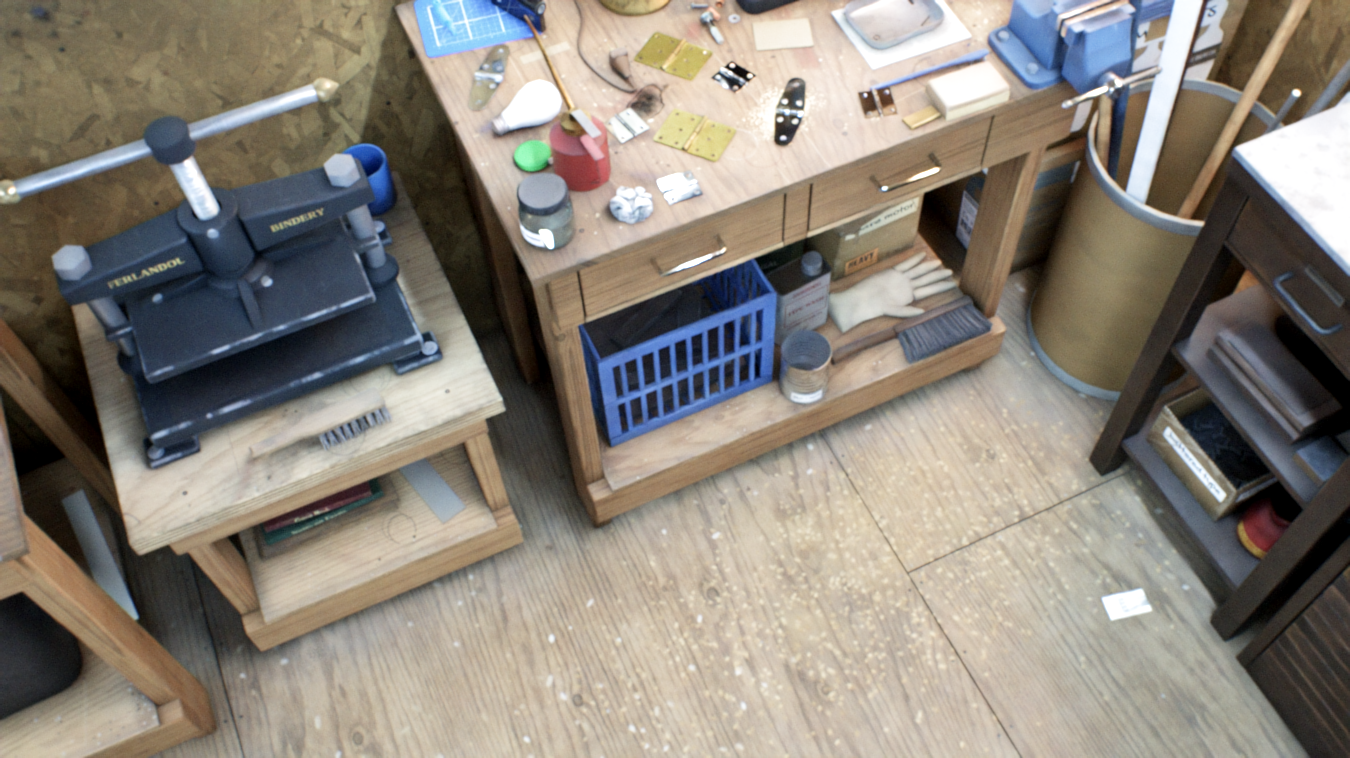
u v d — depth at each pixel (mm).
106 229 2047
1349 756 2060
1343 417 2011
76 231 2024
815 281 2313
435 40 1899
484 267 2529
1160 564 2374
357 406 1834
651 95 1827
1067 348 2526
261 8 1857
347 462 1856
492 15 1926
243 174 2082
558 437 2558
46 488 2292
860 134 1776
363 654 2313
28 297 2086
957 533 2419
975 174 2609
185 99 1921
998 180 2189
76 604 1759
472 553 2302
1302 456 1950
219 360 1872
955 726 2215
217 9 1827
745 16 1916
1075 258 2358
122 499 1822
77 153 1913
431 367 1937
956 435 2539
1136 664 2269
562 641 2318
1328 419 1969
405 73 2065
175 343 1757
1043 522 2428
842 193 1855
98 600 1859
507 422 2580
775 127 1783
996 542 2407
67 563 1787
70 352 2221
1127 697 2236
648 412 2340
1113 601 2334
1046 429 2541
